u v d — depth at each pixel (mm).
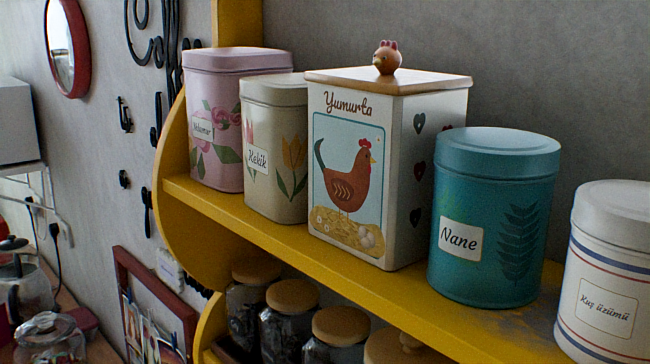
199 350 791
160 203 695
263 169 542
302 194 533
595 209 305
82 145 1494
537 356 338
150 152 1124
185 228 727
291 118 506
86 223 1617
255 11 718
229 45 705
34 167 1776
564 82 432
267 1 715
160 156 681
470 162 366
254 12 717
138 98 1118
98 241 1554
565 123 438
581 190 332
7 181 2579
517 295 389
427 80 424
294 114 506
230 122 602
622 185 335
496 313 386
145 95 1087
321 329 602
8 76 1914
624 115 402
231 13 696
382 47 455
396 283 427
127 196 1286
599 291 310
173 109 686
